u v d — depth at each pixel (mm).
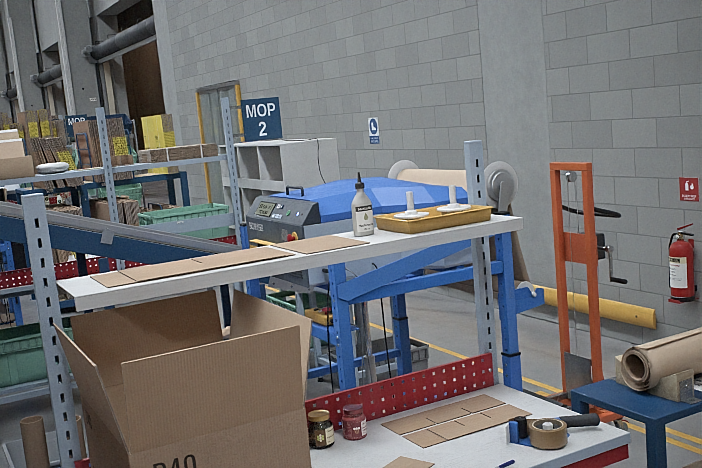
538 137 6720
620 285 6181
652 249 5865
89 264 5804
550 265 6822
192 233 6276
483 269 2776
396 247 2332
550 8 6387
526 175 6915
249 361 1828
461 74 7480
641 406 2487
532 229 6950
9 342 5738
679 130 5516
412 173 4348
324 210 3532
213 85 12903
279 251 2299
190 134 14392
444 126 7826
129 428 1730
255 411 1863
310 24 9887
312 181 5936
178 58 14349
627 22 5760
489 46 7084
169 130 9860
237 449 1854
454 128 7693
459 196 3661
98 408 1923
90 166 9763
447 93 7707
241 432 1855
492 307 2807
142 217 6337
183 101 14458
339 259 2253
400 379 2647
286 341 1861
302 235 3469
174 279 2048
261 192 6645
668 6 5447
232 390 1824
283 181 5843
